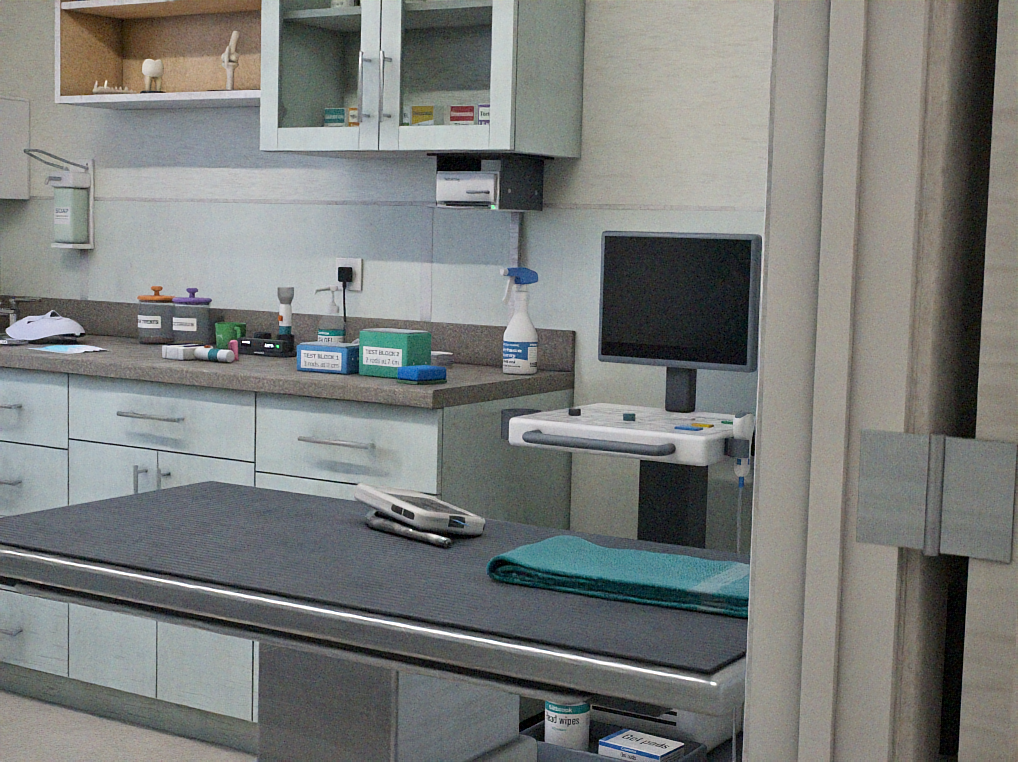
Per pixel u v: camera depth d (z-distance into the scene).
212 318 4.380
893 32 1.215
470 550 2.103
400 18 3.619
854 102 1.225
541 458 3.701
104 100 4.236
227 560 2.002
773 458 1.290
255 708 3.644
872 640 1.256
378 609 1.766
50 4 4.657
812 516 1.265
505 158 3.620
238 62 4.286
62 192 4.565
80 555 2.010
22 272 4.794
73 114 4.638
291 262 4.244
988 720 1.210
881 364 1.237
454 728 2.036
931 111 1.224
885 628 1.250
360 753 1.951
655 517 3.424
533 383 3.645
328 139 3.750
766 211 1.300
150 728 3.906
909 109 1.213
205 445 3.672
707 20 3.568
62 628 3.965
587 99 3.742
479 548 2.118
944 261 1.239
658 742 3.247
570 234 3.789
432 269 4.005
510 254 3.859
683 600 1.803
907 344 1.226
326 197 4.169
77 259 4.667
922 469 1.225
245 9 4.217
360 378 3.506
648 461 3.424
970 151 1.270
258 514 2.324
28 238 4.771
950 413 1.276
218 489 2.534
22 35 4.728
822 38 1.245
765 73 3.504
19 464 4.008
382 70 3.610
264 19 3.828
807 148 1.258
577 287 3.789
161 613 1.945
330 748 1.975
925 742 1.286
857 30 1.220
